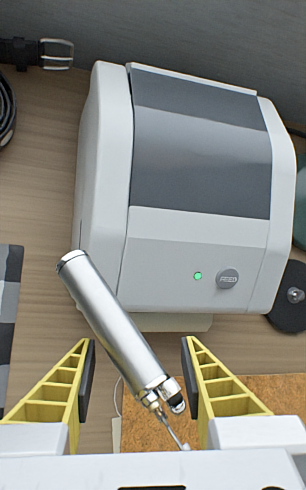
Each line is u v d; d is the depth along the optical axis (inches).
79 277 5.56
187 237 11.38
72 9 15.53
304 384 17.76
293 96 20.85
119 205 10.73
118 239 10.77
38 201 15.14
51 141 15.65
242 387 4.61
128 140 10.82
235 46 17.11
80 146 14.68
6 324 14.10
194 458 3.10
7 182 14.86
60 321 14.77
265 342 17.59
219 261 11.97
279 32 16.06
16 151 15.14
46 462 3.06
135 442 14.83
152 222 10.99
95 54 18.34
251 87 20.26
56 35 17.17
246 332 17.34
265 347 17.55
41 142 15.51
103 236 10.62
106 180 10.61
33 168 15.26
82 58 18.72
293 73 18.81
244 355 17.14
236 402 4.44
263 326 17.67
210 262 11.89
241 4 14.69
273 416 3.93
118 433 14.84
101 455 3.12
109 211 10.64
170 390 4.83
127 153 10.80
